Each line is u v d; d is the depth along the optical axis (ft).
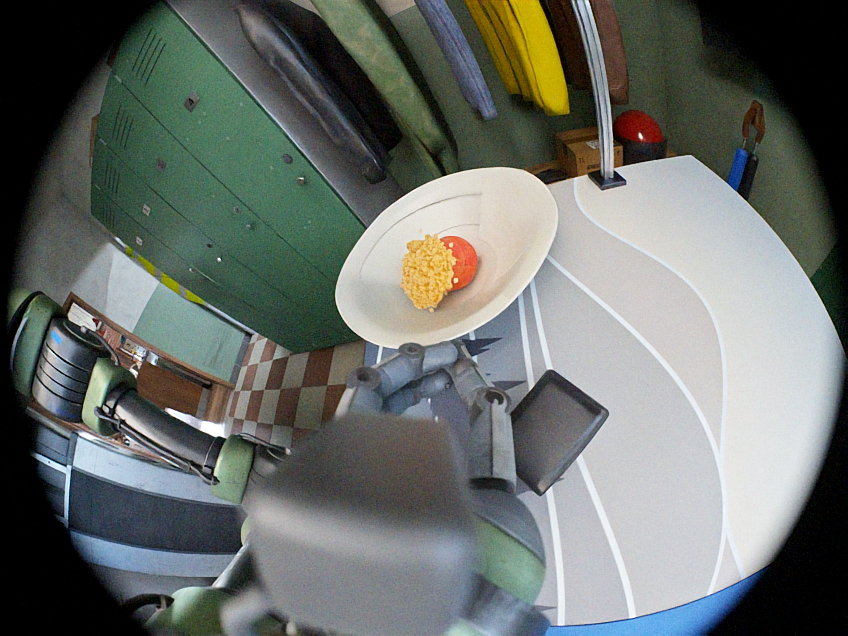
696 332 0.619
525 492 0.697
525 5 0.635
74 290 2.213
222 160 1.563
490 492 0.230
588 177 1.257
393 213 1.327
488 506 0.203
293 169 1.803
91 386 0.381
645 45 1.089
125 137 0.871
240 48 0.921
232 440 0.762
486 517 0.188
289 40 0.829
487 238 1.175
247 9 0.489
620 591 0.332
